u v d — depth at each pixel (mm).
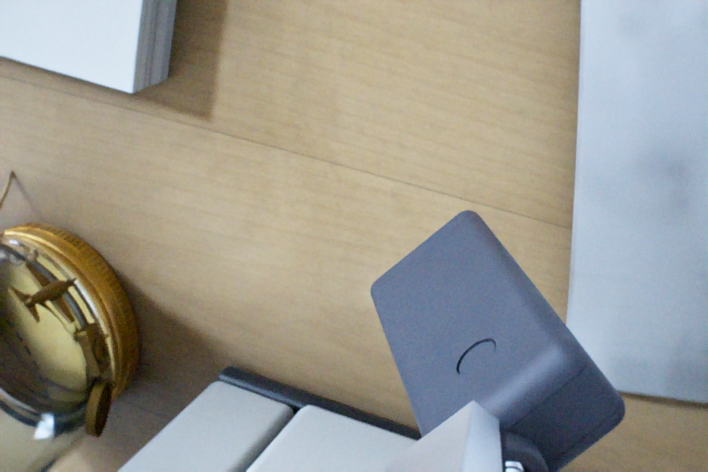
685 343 251
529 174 268
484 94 265
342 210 293
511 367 135
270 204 301
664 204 241
